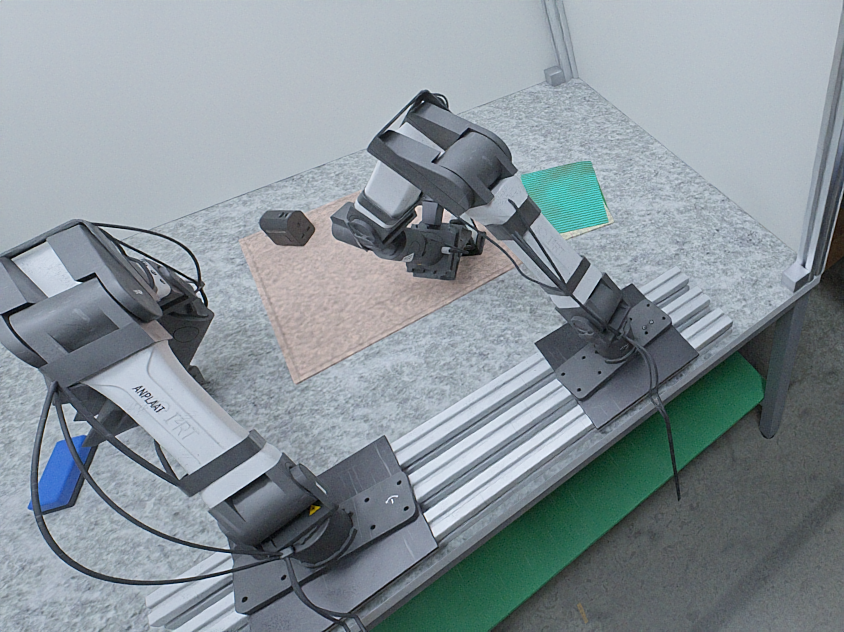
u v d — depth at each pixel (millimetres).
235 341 932
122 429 771
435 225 951
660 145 1322
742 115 1011
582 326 787
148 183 1048
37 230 982
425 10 1191
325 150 1222
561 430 813
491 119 1369
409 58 1226
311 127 1177
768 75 899
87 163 974
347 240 846
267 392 873
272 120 1122
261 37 1032
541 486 798
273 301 983
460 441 829
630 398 837
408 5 1164
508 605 1169
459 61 1304
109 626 669
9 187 927
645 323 916
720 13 914
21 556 714
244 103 1074
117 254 592
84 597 687
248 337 938
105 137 970
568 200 1177
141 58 942
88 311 531
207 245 1069
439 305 989
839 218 2054
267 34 1035
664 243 1112
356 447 820
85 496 764
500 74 1392
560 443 793
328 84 1151
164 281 731
